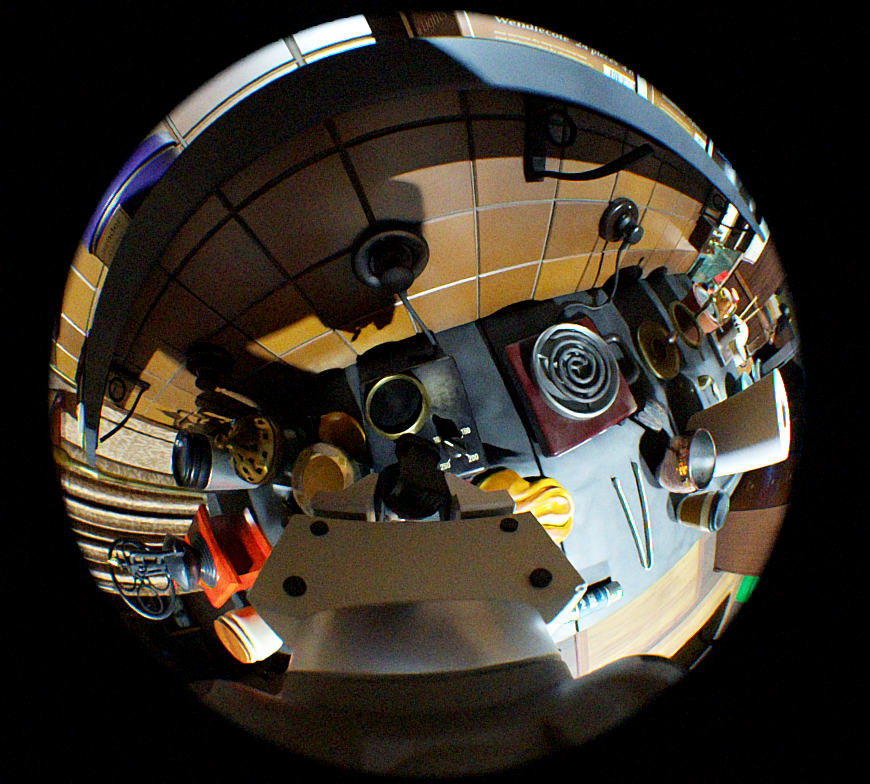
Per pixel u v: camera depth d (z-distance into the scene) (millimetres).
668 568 172
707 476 148
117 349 108
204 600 1042
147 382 192
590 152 111
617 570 210
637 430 271
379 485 99
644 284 339
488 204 183
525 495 248
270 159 86
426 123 99
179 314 155
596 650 573
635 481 249
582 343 262
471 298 320
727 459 124
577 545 243
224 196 92
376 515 95
